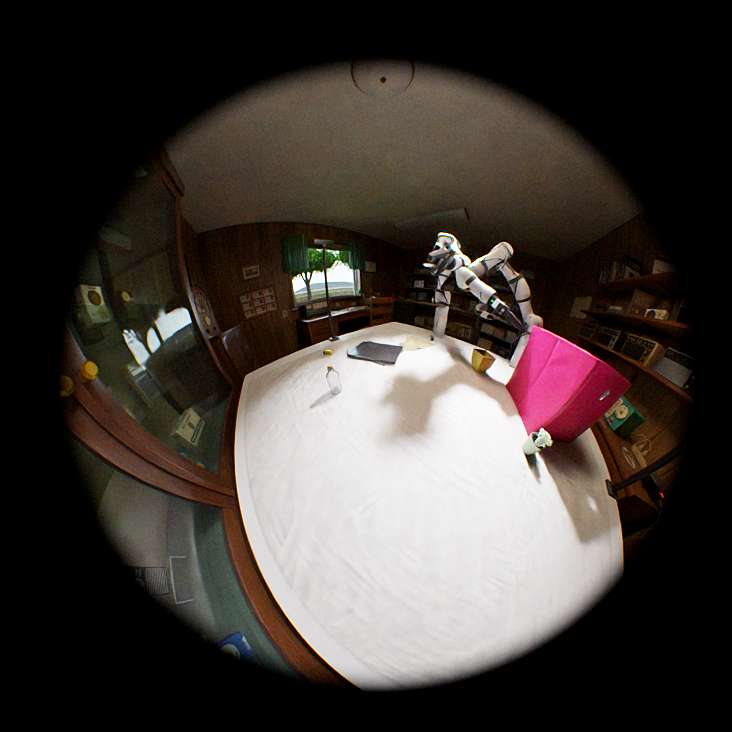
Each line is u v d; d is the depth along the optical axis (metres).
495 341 2.091
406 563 0.056
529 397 0.225
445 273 0.574
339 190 0.456
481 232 0.869
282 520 0.095
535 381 0.209
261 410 0.306
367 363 0.531
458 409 0.315
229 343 0.516
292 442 0.238
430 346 0.679
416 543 0.083
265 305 1.233
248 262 0.752
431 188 0.388
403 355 0.586
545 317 1.006
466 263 0.366
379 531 0.106
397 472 0.197
